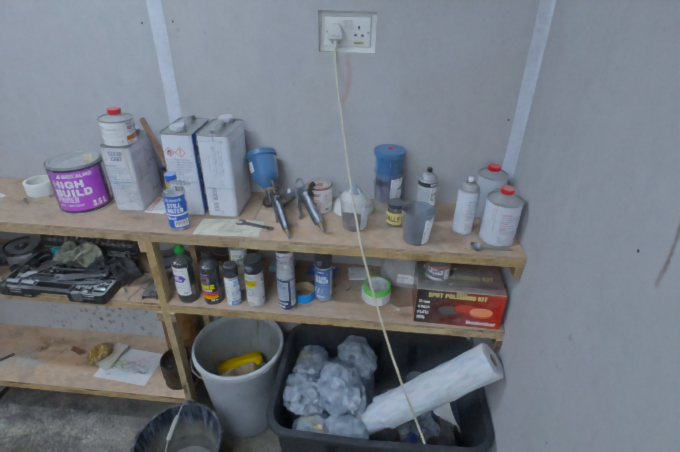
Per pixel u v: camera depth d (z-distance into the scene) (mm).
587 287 917
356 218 1324
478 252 1300
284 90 1419
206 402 2049
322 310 1514
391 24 1285
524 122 1379
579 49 1026
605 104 891
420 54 1320
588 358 894
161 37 1370
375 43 1331
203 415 1753
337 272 1705
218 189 1407
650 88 745
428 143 1463
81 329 2133
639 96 775
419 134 1450
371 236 1368
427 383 1467
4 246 1681
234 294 1498
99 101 1504
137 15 1344
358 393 1567
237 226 1407
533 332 1197
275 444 1874
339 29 1294
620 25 853
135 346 2047
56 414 1982
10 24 1397
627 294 774
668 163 687
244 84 1422
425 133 1447
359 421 1571
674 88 684
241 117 1482
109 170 1410
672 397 645
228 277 1457
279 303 1505
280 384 1623
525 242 1304
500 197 1278
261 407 1804
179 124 1341
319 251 1343
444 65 1330
